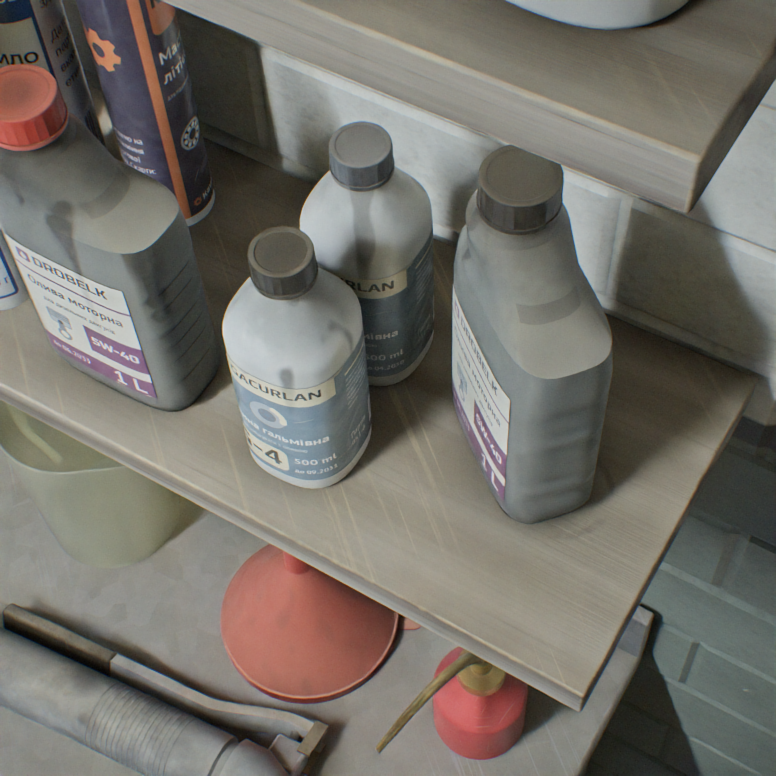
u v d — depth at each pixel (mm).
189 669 1237
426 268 804
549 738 1189
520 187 662
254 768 1117
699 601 1131
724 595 1106
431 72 434
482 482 825
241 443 847
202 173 921
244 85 931
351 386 765
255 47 899
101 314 785
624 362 868
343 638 1192
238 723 1190
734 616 1119
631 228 829
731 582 1083
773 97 697
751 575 1059
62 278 776
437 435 845
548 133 426
